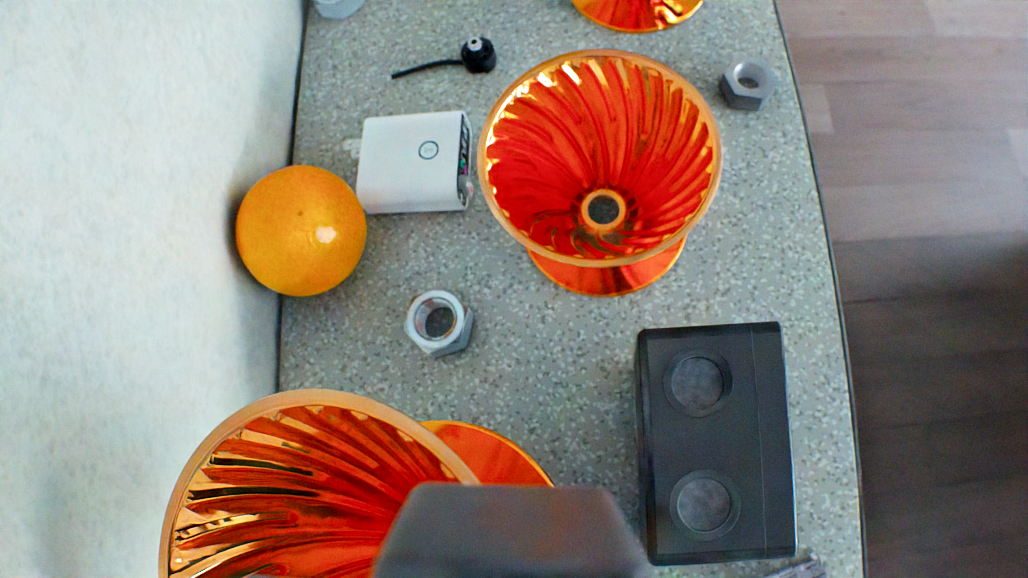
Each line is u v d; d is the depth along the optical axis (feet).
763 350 0.864
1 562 0.606
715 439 0.847
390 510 0.731
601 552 0.236
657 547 0.825
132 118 0.917
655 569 1.119
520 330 1.264
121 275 0.885
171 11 1.010
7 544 0.620
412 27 1.479
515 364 1.249
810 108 4.353
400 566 0.223
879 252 4.039
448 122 1.280
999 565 3.424
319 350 1.320
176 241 1.028
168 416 0.970
